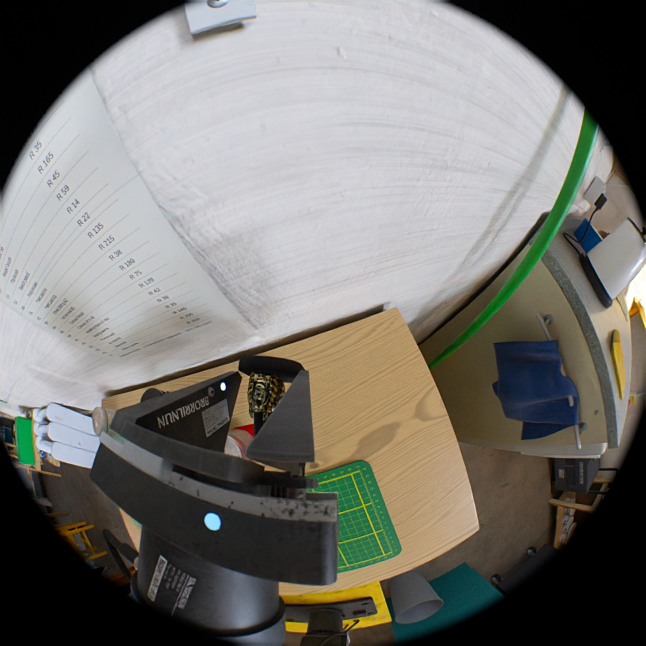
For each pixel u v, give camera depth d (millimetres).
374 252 163
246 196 86
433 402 197
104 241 56
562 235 211
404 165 91
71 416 206
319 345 246
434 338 731
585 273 147
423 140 73
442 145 76
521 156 70
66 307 62
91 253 55
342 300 225
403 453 174
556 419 153
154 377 239
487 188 114
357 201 111
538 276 226
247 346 253
